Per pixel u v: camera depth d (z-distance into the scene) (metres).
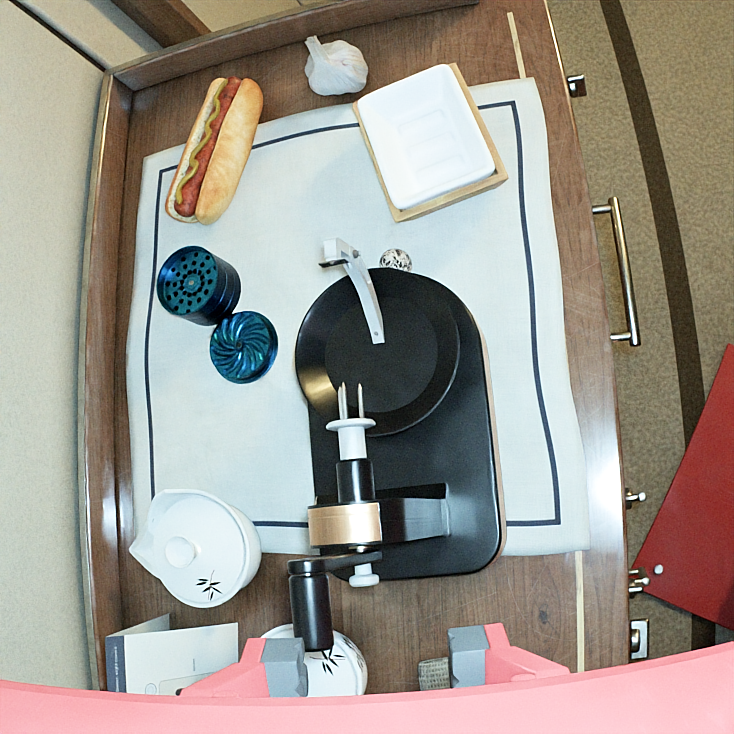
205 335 0.685
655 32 1.486
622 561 0.535
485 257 0.612
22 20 0.618
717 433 1.306
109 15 0.766
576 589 0.542
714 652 0.139
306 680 0.192
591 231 0.587
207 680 0.167
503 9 0.648
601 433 0.558
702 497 1.295
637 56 1.492
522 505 0.568
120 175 0.746
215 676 0.169
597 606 0.534
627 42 1.505
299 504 0.627
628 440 1.375
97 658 0.617
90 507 0.648
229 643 0.615
